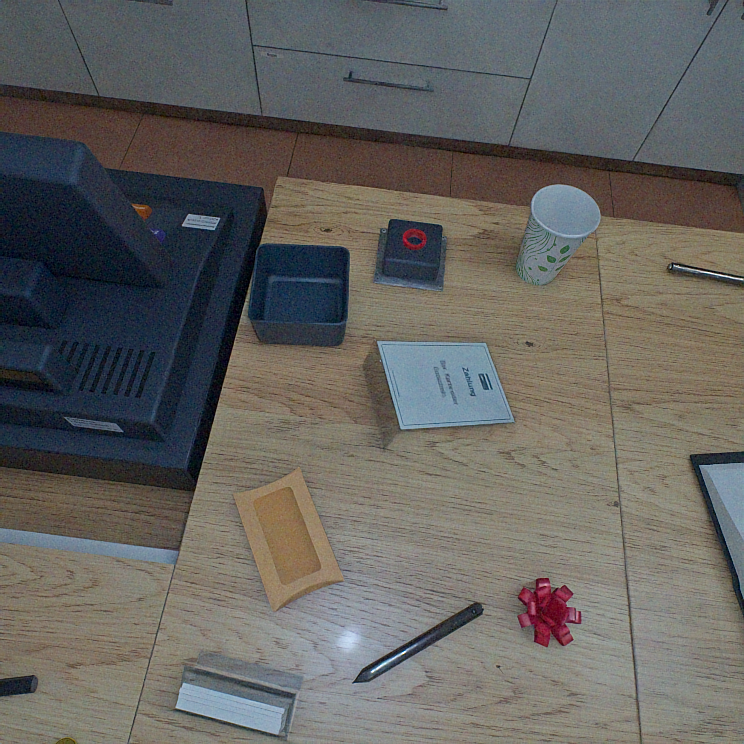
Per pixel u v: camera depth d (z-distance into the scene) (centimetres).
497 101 186.4
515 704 50.6
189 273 64.7
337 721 49.4
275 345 66.3
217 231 70.3
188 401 64.1
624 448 62.5
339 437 61.5
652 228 77.6
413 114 194.5
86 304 62.2
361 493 58.7
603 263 74.4
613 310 71.0
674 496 60.2
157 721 48.7
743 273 74.8
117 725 48.5
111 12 174.8
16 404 56.6
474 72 178.5
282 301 68.8
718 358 68.5
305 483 58.0
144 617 52.4
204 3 168.9
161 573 54.2
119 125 211.2
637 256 75.2
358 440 61.4
